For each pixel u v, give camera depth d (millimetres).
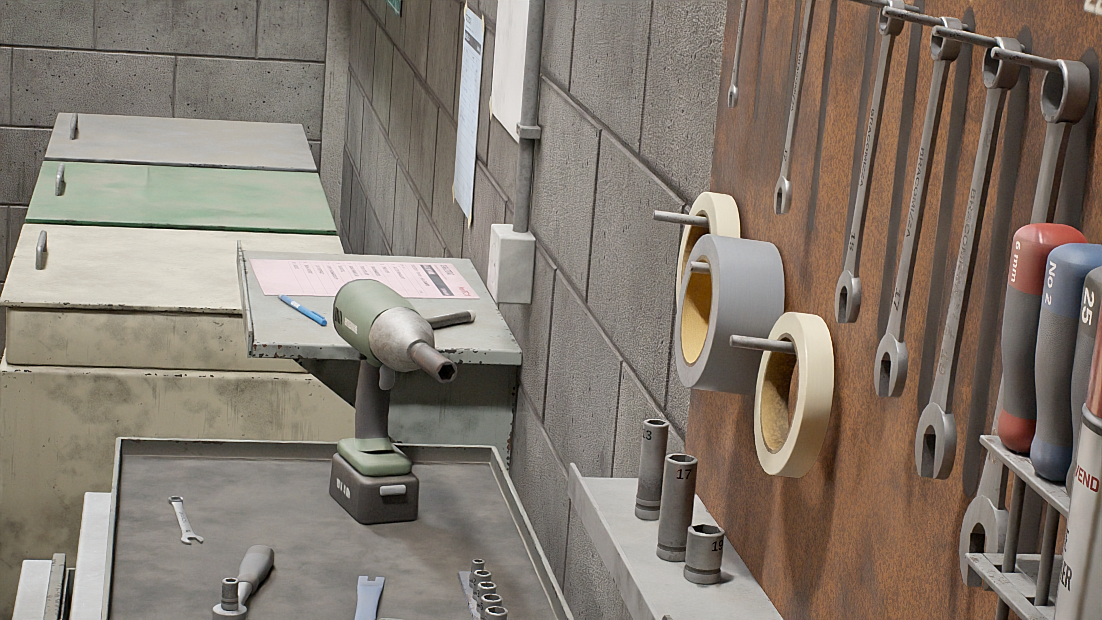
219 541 2381
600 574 2270
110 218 4266
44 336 3630
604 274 2301
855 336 1409
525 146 2719
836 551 1433
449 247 3533
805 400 1422
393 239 4371
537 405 2671
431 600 2261
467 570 2352
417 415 2820
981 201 1158
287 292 2982
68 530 3707
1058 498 969
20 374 3629
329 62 5587
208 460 2647
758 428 1512
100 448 3681
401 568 2343
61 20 5455
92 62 5492
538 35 2688
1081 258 962
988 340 1183
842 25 1459
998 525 1096
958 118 1239
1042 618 992
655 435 1710
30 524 3694
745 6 1639
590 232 2382
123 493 2509
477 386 2823
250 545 2376
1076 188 1076
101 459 3686
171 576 2271
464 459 2715
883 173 1366
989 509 1107
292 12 5542
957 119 1240
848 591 1406
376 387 2488
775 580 1570
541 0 2678
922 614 1271
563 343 2520
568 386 2480
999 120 1148
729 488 1703
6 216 5551
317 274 3098
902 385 1254
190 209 4405
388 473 2475
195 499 2507
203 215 4358
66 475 3683
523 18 2857
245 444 2665
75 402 3655
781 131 1594
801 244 1535
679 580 1602
